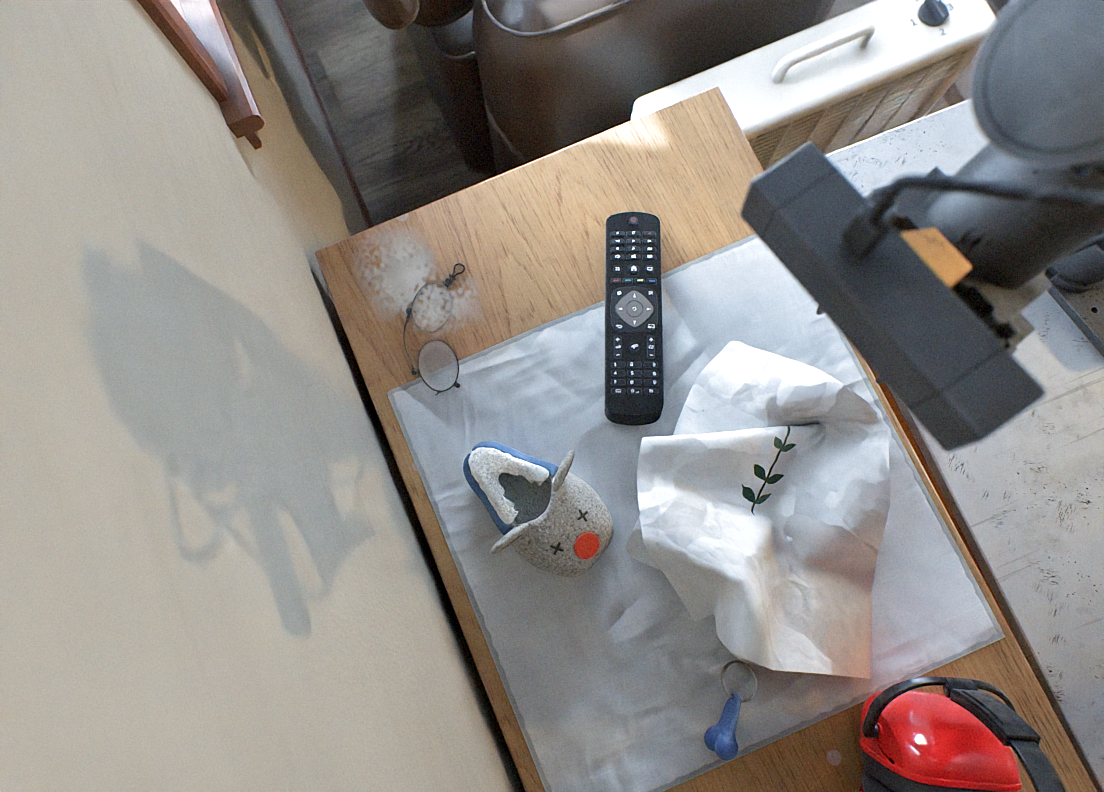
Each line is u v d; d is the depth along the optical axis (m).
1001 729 0.406
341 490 0.437
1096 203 0.184
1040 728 0.547
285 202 0.659
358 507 0.459
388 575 0.461
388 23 0.839
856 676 0.536
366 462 0.536
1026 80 0.207
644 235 0.605
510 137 1.099
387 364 0.617
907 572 0.570
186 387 0.281
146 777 0.169
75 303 0.227
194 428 0.273
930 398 0.239
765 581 0.543
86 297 0.235
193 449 0.264
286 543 0.315
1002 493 0.602
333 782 0.262
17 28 0.268
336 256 0.637
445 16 1.002
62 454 0.189
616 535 0.583
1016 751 0.395
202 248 0.371
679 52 1.011
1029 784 0.540
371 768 0.302
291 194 0.710
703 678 0.561
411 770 0.349
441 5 0.976
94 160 0.286
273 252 0.527
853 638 0.547
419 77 1.563
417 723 0.390
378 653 0.375
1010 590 0.588
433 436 0.603
